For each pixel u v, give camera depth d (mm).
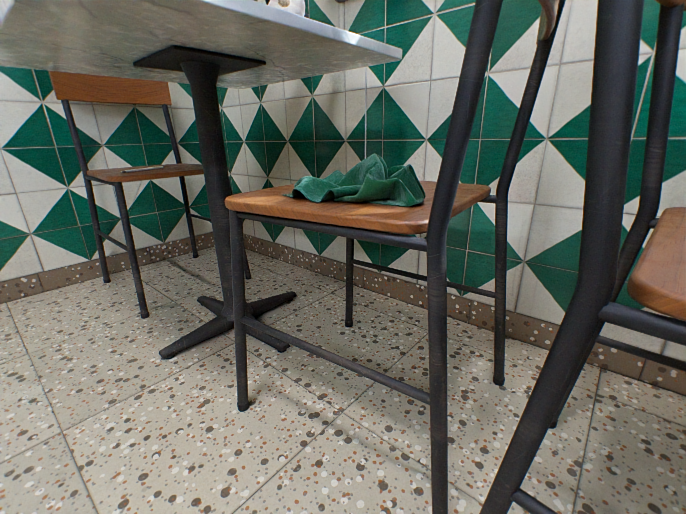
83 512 516
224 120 1548
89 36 576
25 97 1130
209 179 851
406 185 493
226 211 887
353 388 762
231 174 1635
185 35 585
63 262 1308
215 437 643
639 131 650
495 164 839
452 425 659
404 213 424
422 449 610
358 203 492
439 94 881
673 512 498
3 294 1194
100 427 670
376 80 988
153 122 1441
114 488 551
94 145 1303
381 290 1205
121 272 1460
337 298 1186
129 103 1281
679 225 346
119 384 788
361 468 577
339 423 669
